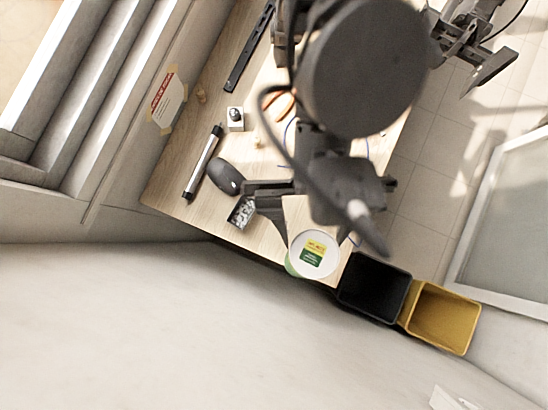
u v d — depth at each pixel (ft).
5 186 1.011
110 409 0.560
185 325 1.087
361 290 4.660
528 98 5.036
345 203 0.441
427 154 4.936
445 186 4.886
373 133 0.410
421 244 4.795
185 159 1.957
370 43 0.334
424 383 1.748
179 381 0.738
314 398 0.961
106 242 1.776
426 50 0.341
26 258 1.062
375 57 0.344
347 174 0.482
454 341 3.515
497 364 3.332
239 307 1.636
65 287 0.971
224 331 1.194
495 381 3.065
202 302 1.439
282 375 1.026
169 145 1.965
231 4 2.024
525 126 4.989
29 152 1.268
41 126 1.270
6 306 0.734
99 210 1.575
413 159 4.927
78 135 1.348
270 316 1.733
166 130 1.889
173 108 1.860
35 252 1.152
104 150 1.414
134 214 1.959
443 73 5.071
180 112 1.975
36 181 1.237
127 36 1.380
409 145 4.949
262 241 1.909
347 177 0.478
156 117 1.719
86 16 1.256
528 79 5.068
